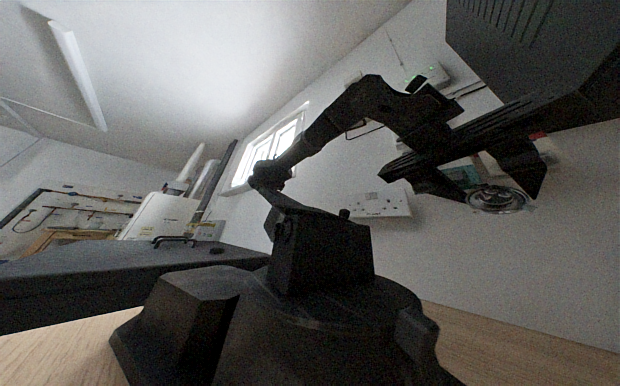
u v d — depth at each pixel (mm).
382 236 335
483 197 142
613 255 170
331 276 97
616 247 171
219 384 59
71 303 214
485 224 243
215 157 2365
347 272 106
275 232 107
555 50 182
